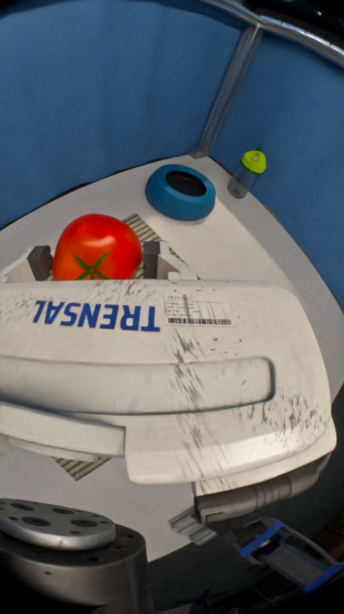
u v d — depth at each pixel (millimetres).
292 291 543
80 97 280
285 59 215
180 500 315
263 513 918
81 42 145
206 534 251
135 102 367
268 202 630
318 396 50
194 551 730
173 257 111
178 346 64
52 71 185
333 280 560
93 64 211
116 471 324
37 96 222
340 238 469
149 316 71
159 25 155
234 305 77
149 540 256
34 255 110
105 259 111
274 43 184
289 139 414
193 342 65
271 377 59
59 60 167
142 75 292
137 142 506
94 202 519
